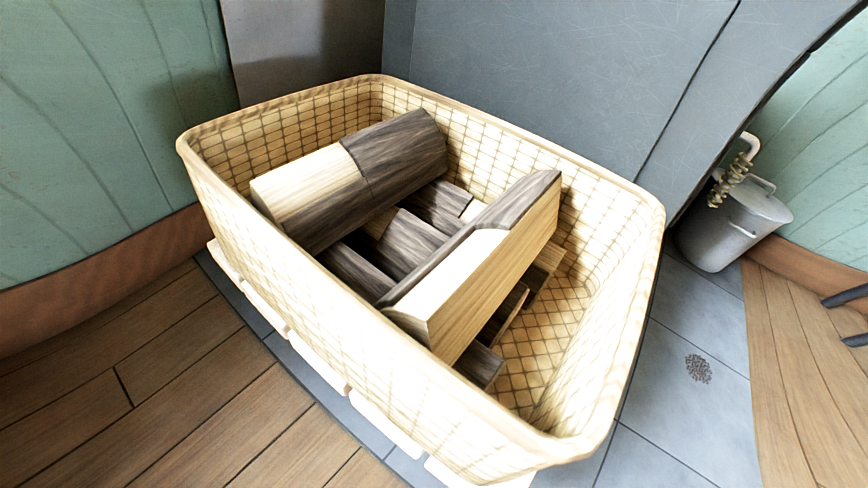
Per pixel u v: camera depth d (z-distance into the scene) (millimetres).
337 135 464
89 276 484
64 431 394
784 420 565
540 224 331
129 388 448
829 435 557
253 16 485
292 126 391
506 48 384
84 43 358
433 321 205
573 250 417
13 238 394
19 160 365
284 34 553
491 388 317
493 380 259
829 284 868
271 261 238
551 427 210
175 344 520
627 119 343
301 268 193
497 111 442
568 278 440
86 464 373
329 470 434
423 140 393
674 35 267
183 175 567
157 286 595
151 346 507
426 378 160
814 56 677
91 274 486
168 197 561
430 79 479
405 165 373
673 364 634
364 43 722
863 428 581
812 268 874
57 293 456
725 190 407
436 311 204
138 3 375
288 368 530
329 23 616
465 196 416
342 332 217
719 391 593
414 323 208
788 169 804
